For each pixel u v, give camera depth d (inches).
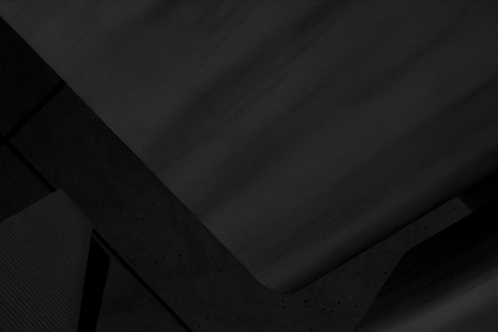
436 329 4.91
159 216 52.06
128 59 4.86
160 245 52.97
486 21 4.08
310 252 4.98
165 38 4.72
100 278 2.58
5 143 54.12
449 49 4.20
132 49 4.83
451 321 4.85
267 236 5.04
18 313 2.09
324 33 4.39
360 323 5.30
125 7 4.73
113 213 53.25
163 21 4.68
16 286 2.15
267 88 4.63
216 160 4.94
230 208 5.05
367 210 4.73
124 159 51.21
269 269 5.13
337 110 4.54
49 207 2.52
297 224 4.93
